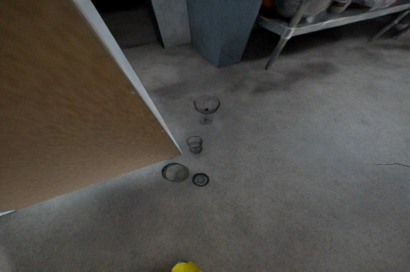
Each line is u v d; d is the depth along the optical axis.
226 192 0.483
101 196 0.487
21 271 0.387
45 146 0.168
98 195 0.489
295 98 0.716
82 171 0.286
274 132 0.609
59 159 0.208
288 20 0.664
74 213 0.461
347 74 0.807
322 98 0.710
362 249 0.392
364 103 0.684
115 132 0.194
